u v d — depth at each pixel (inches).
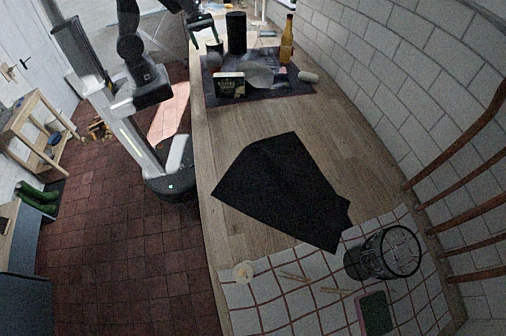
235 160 20.59
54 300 35.84
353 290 13.92
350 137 22.87
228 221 17.15
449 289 12.93
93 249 46.26
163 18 78.84
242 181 19.27
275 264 15.20
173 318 39.07
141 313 38.81
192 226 52.18
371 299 12.40
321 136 22.76
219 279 14.45
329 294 13.85
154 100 29.88
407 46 14.65
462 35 8.86
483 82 8.67
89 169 61.25
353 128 23.76
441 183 15.05
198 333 37.67
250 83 27.29
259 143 21.73
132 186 58.17
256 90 27.29
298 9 32.15
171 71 95.82
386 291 13.64
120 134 33.09
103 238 48.37
